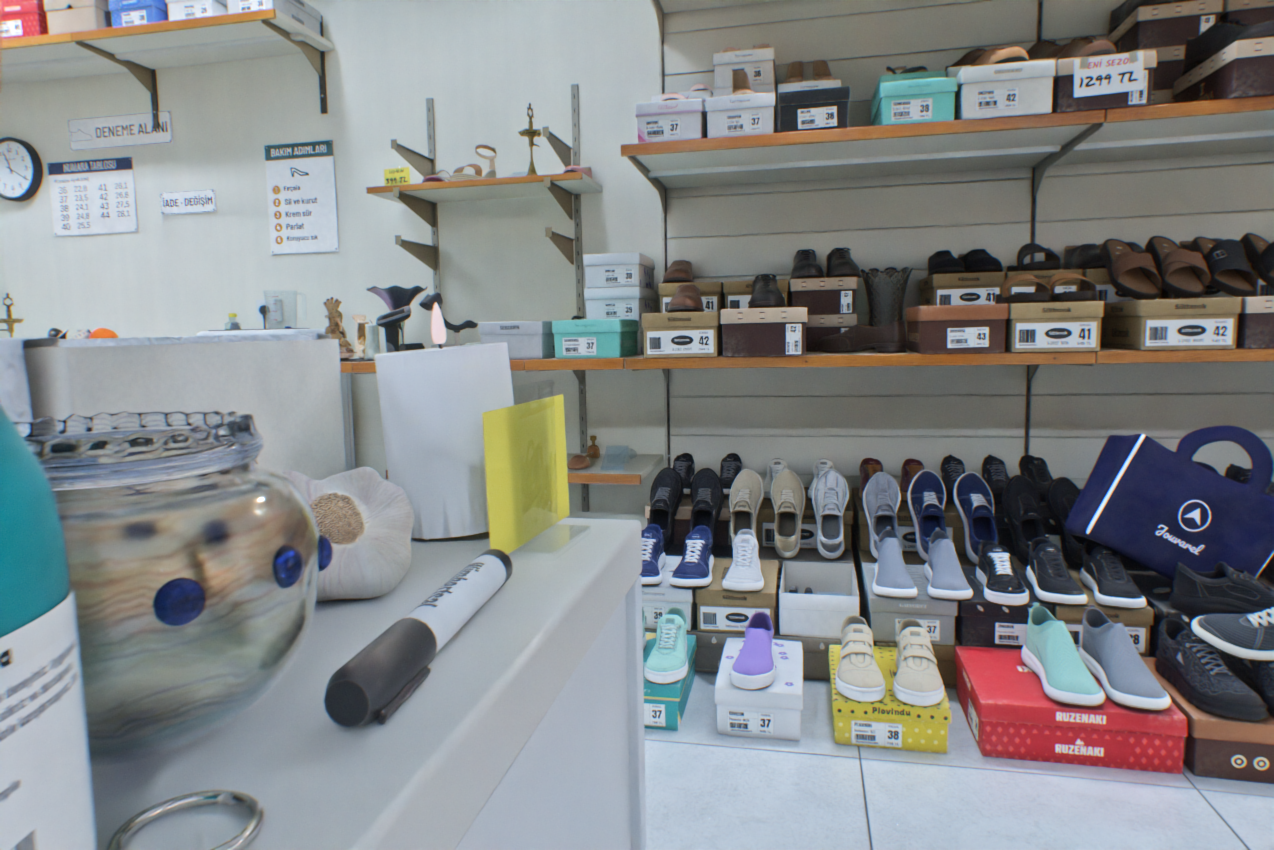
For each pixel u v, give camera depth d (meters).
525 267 3.083
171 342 0.453
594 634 0.378
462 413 0.436
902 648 1.799
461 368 0.434
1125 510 1.942
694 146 2.268
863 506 2.481
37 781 0.137
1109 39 2.508
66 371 0.271
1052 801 1.516
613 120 2.955
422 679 0.258
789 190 2.839
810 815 1.490
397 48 3.105
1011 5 2.631
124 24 2.965
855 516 2.653
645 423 3.044
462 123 3.079
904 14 2.701
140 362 0.301
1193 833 1.418
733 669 1.795
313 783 0.206
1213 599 1.825
